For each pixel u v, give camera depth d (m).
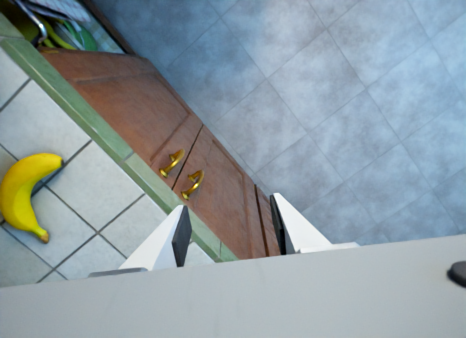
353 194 1.451
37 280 0.513
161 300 0.058
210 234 0.529
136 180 0.457
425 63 1.261
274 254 0.853
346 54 1.247
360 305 0.051
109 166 0.447
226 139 1.359
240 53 1.243
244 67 1.260
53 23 0.774
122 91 0.696
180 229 0.128
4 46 0.395
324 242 0.094
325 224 1.502
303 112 1.323
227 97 1.299
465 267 0.053
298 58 1.251
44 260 0.500
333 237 1.527
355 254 0.063
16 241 0.488
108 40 1.113
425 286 0.053
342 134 1.356
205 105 1.310
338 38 1.227
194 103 1.306
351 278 0.057
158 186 0.484
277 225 0.121
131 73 0.841
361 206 1.472
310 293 0.054
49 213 0.472
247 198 1.013
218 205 0.735
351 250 0.064
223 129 1.344
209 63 1.254
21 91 0.412
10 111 0.421
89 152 0.440
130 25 1.206
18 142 0.435
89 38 1.063
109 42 1.116
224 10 1.191
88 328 0.053
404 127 1.348
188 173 0.703
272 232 0.995
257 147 1.372
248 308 0.053
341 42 1.232
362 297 0.052
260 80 1.278
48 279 0.512
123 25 1.206
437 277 0.054
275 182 1.428
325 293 0.054
